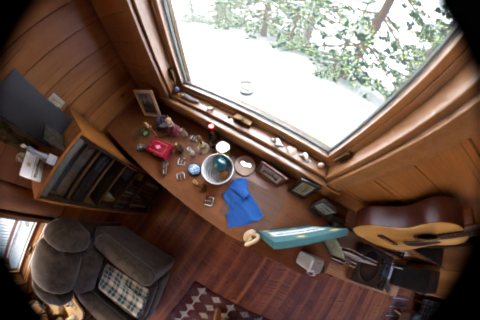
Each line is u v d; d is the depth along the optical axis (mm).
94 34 511
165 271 1011
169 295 1082
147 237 1375
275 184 786
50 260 384
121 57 766
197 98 833
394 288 607
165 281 1023
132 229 1396
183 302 1054
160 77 711
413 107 213
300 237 419
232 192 768
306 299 1075
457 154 129
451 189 173
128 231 1262
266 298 1113
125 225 1407
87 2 339
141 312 639
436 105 142
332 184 600
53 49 339
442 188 203
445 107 118
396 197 393
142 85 988
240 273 1255
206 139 930
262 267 1286
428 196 264
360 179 450
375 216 409
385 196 435
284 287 1167
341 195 658
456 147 126
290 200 763
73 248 564
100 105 840
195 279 1202
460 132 100
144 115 1025
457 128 104
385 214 377
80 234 670
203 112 806
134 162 1071
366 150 397
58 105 526
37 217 502
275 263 1304
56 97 492
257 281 1211
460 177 136
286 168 751
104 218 1316
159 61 620
